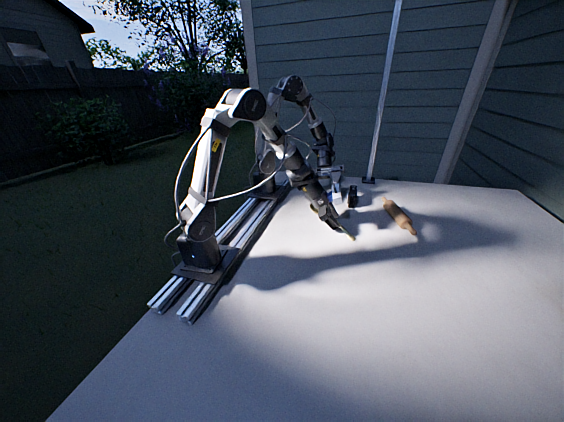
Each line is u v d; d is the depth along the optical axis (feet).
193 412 1.079
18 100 10.572
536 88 3.222
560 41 2.926
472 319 1.437
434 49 4.745
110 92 14.349
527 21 3.606
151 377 1.216
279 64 5.807
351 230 2.330
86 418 1.074
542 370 1.179
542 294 1.580
